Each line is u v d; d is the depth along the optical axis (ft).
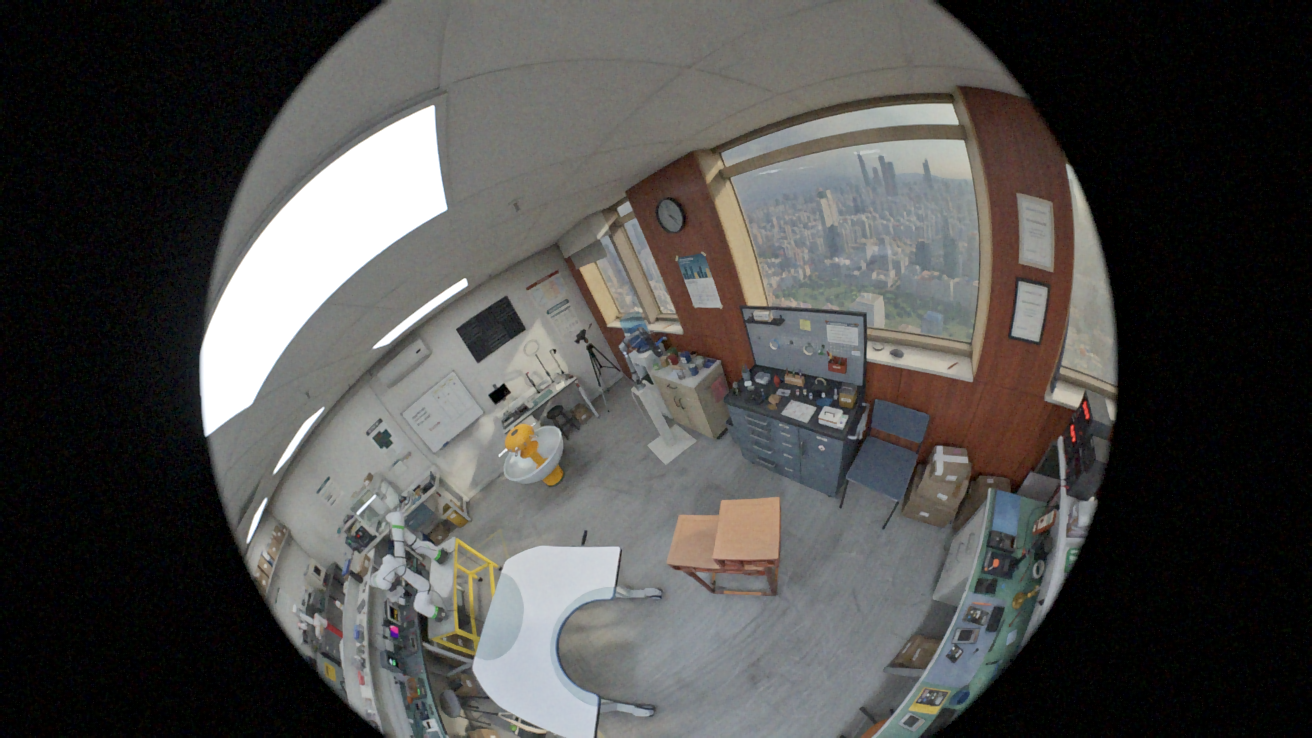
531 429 9.709
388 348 7.774
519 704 1.580
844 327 4.654
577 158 2.851
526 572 4.106
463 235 3.311
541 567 4.154
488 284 10.924
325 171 0.363
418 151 0.928
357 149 0.467
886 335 4.662
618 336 13.672
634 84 1.496
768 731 1.565
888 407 4.480
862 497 5.365
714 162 5.131
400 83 0.337
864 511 5.041
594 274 12.838
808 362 5.886
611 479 9.707
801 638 3.309
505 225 4.305
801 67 1.406
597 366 14.103
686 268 7.328
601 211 8.885
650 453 10.149
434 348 9.812
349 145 0.387
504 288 11.441
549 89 1.148
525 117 1.374
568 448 12.361
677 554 3.963
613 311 13.858
